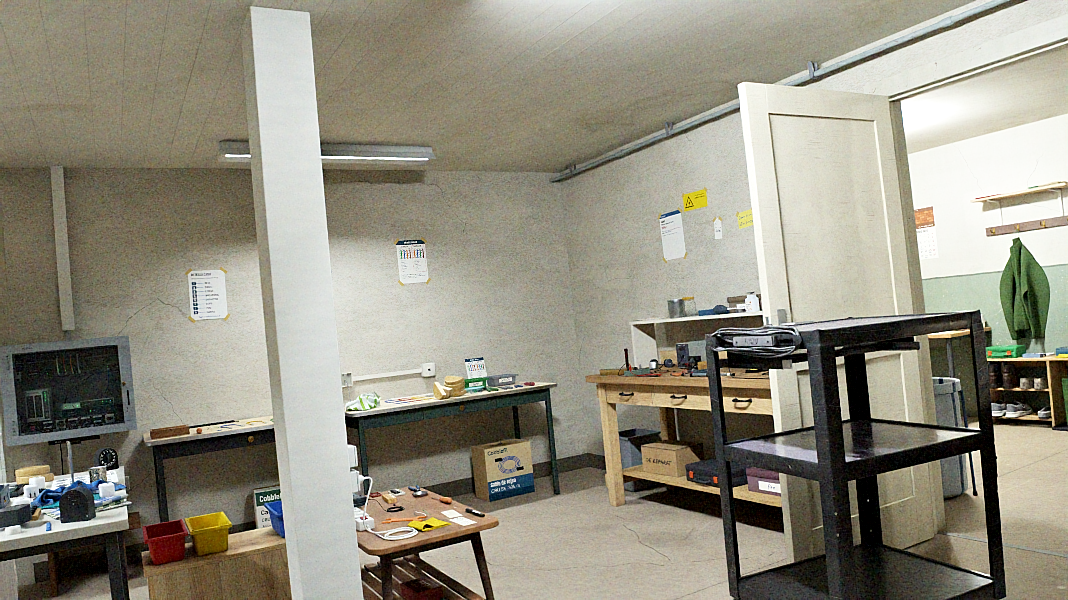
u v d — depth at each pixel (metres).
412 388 5.092
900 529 3.184
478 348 5.361
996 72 4.061
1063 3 2.686
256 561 2.802
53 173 4.065
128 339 3.849
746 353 2.341
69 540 1.864
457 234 5.340
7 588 3.292
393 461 4.989
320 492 2.437
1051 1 2.722
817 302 3.049
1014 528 3.292
